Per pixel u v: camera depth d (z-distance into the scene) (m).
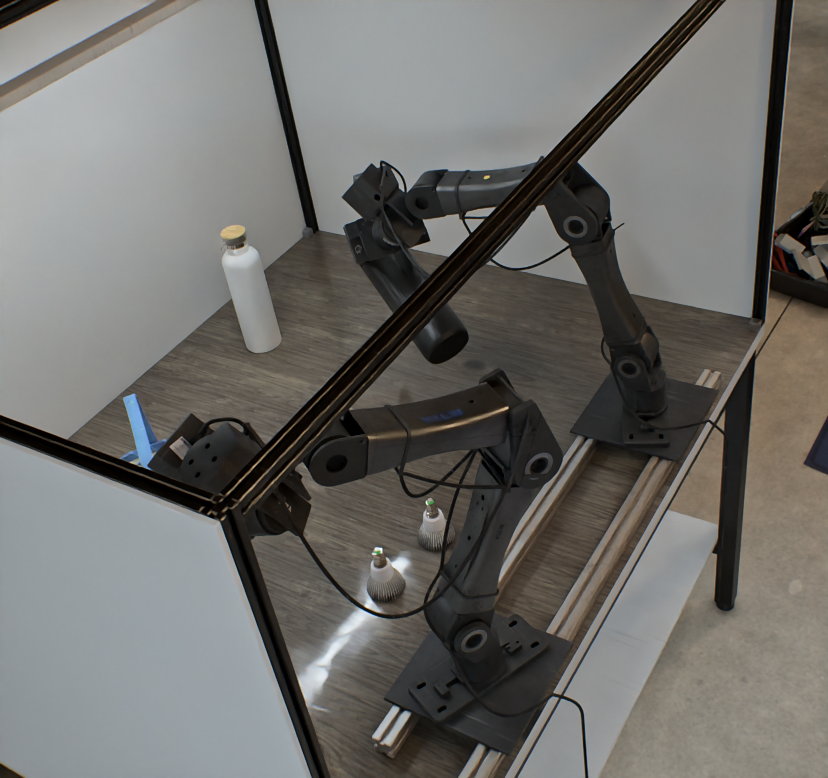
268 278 2.361
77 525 0.838
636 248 2.056
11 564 0.972
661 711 2.299
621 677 2.105
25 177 1.793
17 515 0.891
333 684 1.497
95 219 1.942
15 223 1.797
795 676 2.322
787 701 2.278
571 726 2.036
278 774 0.939
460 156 2.145
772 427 2.933
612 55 1.840
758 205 1.866
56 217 1.866
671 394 1.821
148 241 2.067
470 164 2.144
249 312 2.079
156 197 2.057
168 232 2.107
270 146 2.307
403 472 1.138
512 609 1.556
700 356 1.948
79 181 1.891
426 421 1.134
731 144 1.824
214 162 2.171
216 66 2.112
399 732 1.388
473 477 1.782
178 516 0.736
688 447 1.768
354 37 2.105
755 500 2.733
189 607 0.820
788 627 2.422
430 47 2.026
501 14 1.904
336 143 2.302
